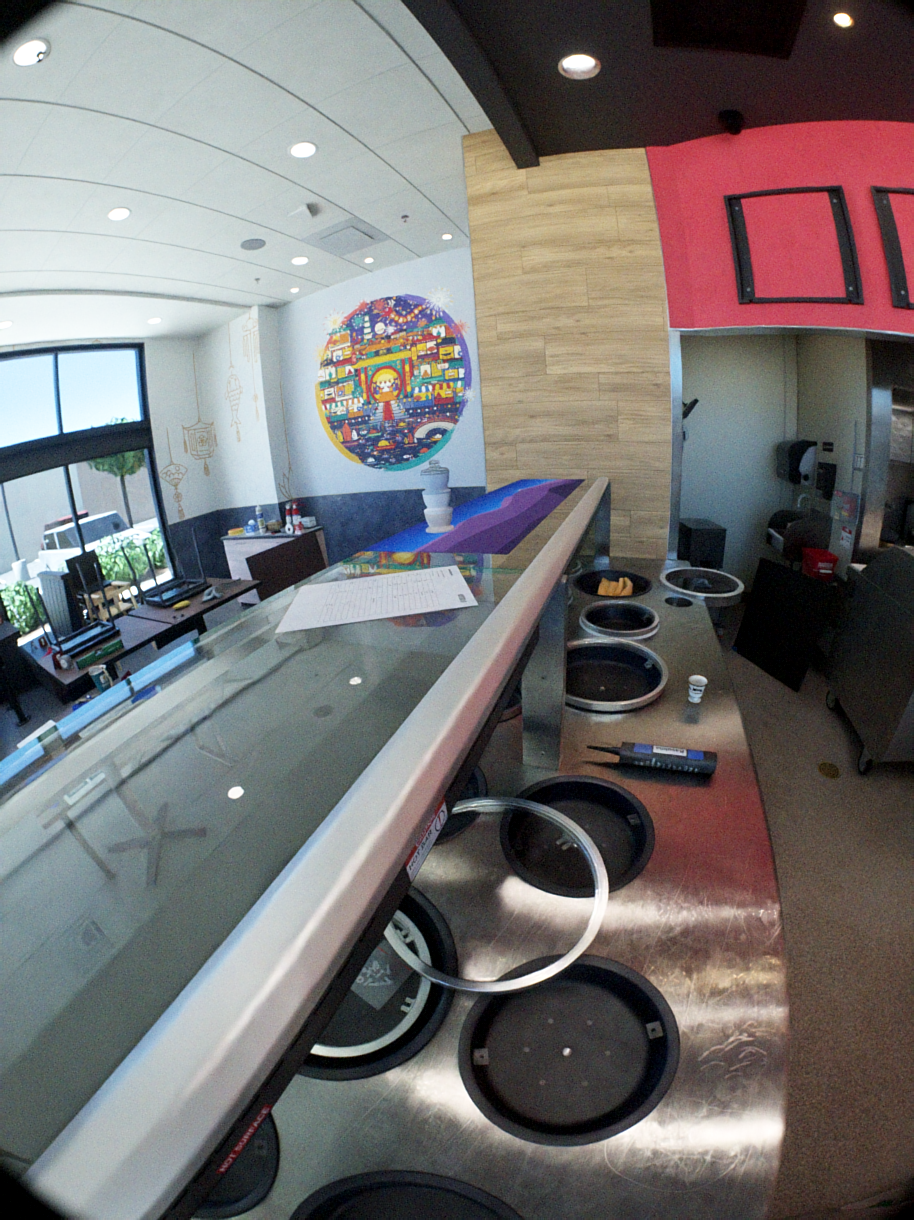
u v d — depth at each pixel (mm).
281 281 3413
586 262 1755
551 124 1220
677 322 1727
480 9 471
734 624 3291
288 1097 268
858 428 1881
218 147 1174
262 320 4012
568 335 1958
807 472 2660
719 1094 239
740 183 1150
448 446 4210
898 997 548
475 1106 282
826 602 2104
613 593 1934
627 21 461
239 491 4997
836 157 731
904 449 2688
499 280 1939
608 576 2106
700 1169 144
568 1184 167
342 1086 299
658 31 475
